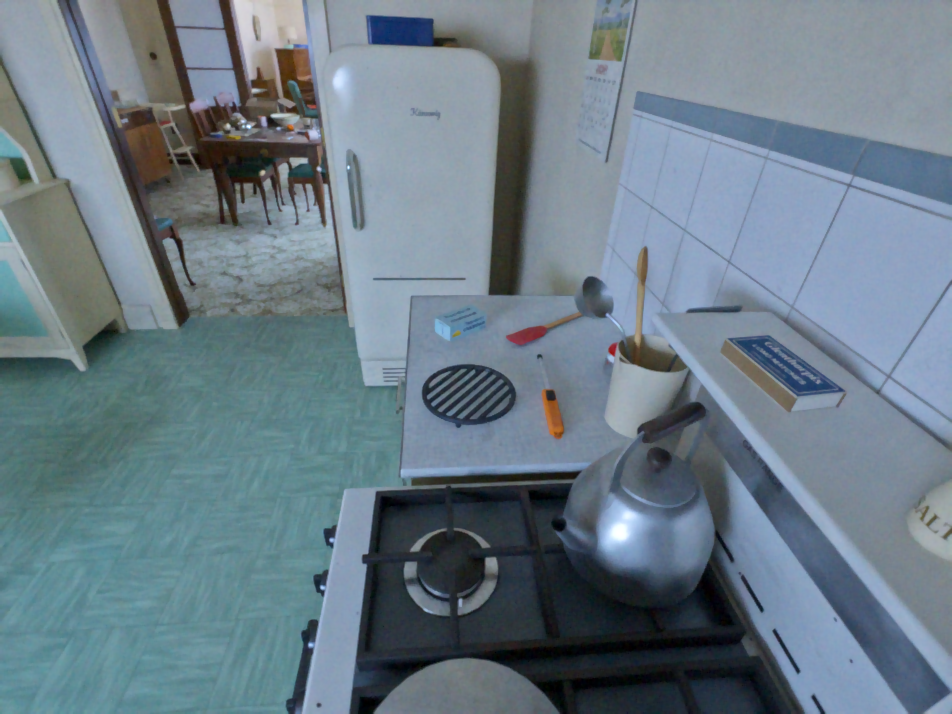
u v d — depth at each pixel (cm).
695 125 79.3
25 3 191.7
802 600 48.8
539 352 103.5
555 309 121.1
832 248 52.9
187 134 614.8
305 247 394.8
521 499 71.2
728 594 61.4
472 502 71.9
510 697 38.0
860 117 50.1
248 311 298.5
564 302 124.7
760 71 65.1
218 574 151.5
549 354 103.0
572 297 127.4
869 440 40.8
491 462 75.5
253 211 472.3
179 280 332.8
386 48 154.3
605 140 120.3
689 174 81.9
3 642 132.5
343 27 204.8
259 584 149.2
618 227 113.4
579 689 51.5
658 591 53.0
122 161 229.8
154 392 227.5
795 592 49.7
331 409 221.6
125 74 544.5
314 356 258.4
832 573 44.8
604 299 82.6
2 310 218.5
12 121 204.2
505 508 71.5
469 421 80.8
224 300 309.9
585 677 50.0
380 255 192.3
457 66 157.5
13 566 151.3
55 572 150.1
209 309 298.9
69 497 174.5
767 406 44.3
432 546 62.7
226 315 293.2
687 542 51.4
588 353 103.9
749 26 67.1
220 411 217.6
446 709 36.8
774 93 62.5
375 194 178.5
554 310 120.6
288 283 335.0
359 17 203.3
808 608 48.0
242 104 591.3
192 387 231.8
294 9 1076.8
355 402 226.5
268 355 257.6
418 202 181.5
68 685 124.3
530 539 64.9
